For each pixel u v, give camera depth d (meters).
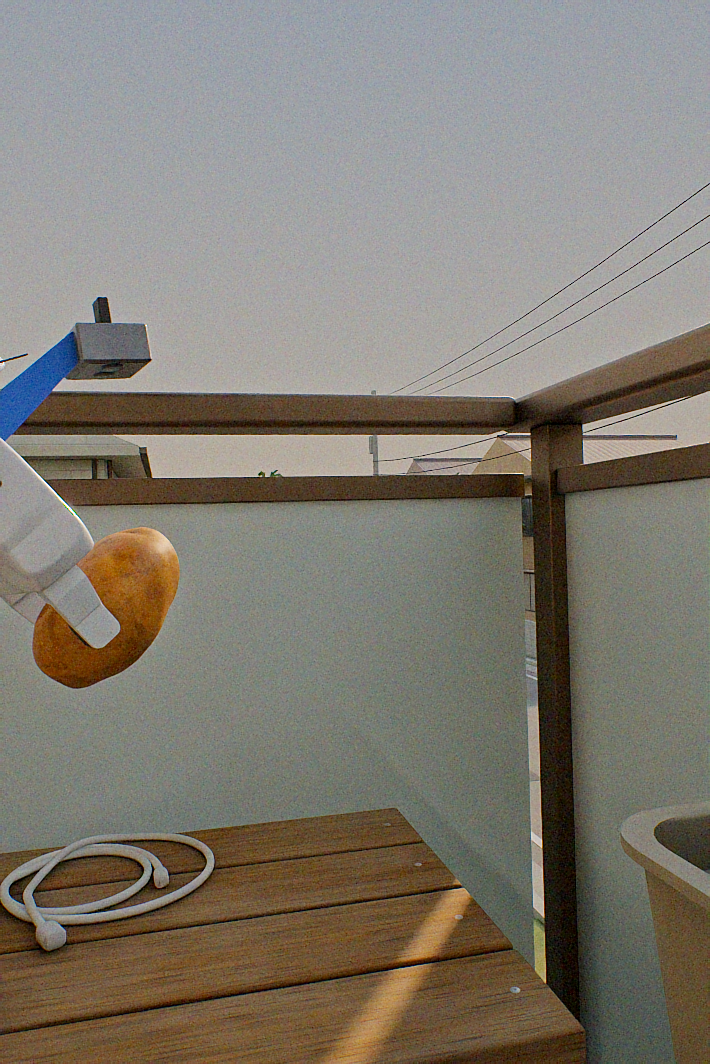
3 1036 0.431
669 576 0.629
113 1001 0.461
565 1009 0.440
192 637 0.765
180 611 0.762
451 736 0.827
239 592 0.776
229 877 0.623
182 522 0.763
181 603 0.762
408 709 0.816
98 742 0.744
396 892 0.589
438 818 0.823
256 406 0.749
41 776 0.732
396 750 0.813
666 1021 0.650
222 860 0.656
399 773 0.814
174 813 0.760
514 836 0.844
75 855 0.667
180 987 0.473
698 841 0.260
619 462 0.675
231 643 0.774
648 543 0.655
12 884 0.622
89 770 0.742
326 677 0.796
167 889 0.605
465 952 0.504
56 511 0.348
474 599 0.834
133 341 0.455
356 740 0.803
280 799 0.784
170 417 0.730
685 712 0.614
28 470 0.345
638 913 0.685
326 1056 0.407
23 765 0.728
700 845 0.260
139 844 0.696
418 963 0.496
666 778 0.640
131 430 0.747
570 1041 0.421
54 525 0.346
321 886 0.602
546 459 0.789
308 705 0.791
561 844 0.787
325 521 0.796
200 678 0.766
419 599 0.820
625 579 0.689
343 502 0.801
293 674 0.788
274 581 0.784
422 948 0.509
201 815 0.766
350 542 0.802
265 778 0.781
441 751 0.825
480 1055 0.409
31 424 0.705
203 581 0.767
